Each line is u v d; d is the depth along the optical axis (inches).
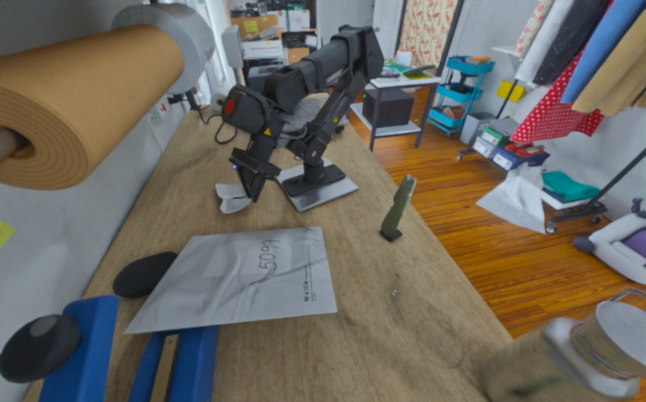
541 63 55.95
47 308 15.98
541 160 74.05
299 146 21.74
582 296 50.88
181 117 44.58
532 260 57.89
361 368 13.90
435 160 93.09
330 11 142.28
